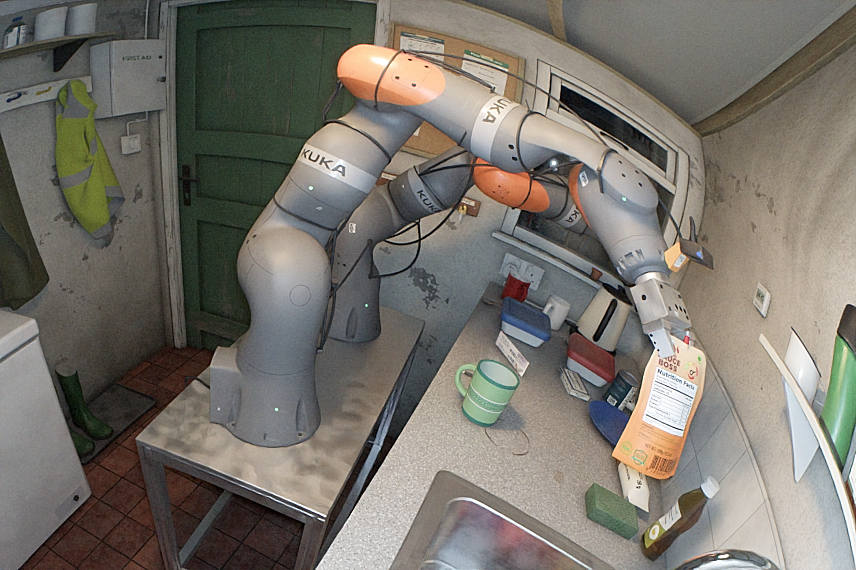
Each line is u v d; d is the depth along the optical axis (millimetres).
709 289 572
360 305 1142
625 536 669
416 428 777
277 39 831
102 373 2110
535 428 812
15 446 1282
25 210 1205
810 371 135
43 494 1512
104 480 1868
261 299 686
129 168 1435
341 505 1838
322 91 1004
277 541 1735
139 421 2067
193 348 2412
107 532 1728
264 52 910
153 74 1011
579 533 671
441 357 1615
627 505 671
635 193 256
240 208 1583
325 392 1083
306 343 771
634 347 1078
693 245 229
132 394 2170
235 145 1333
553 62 353
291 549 1718
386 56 308
